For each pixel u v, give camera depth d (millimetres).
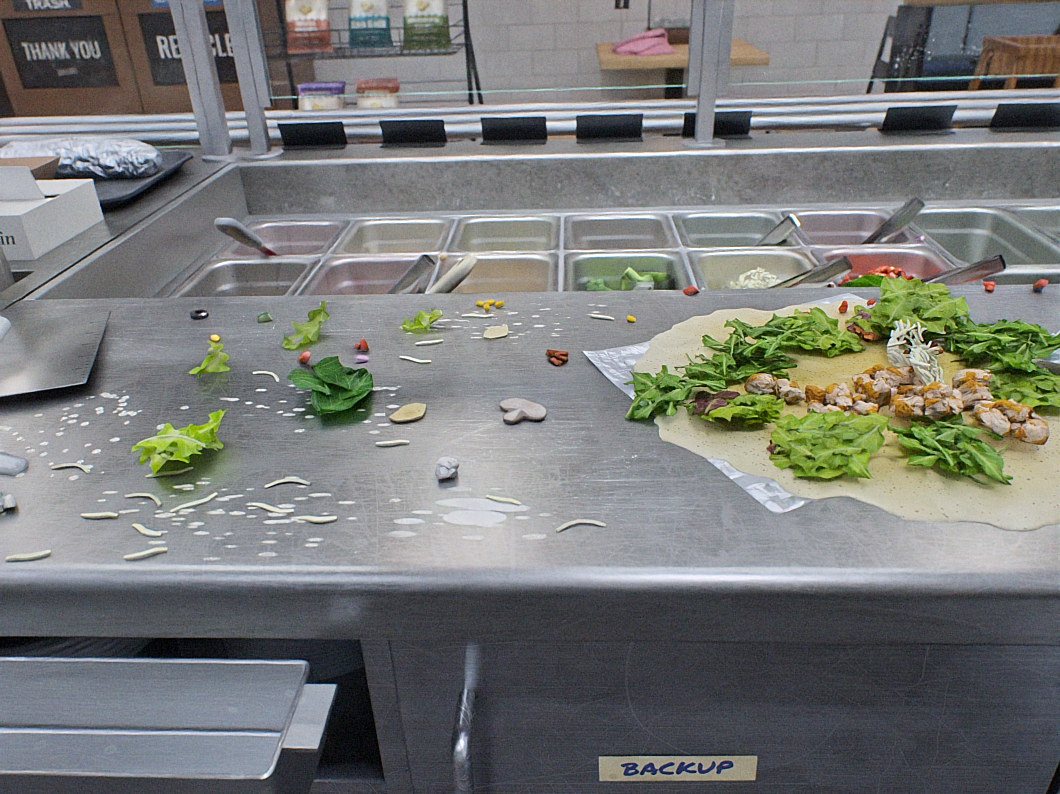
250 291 1152
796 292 748
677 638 435
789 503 469
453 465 500
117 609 444
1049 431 494
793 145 1261
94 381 636
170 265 1070
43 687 467
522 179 1282
